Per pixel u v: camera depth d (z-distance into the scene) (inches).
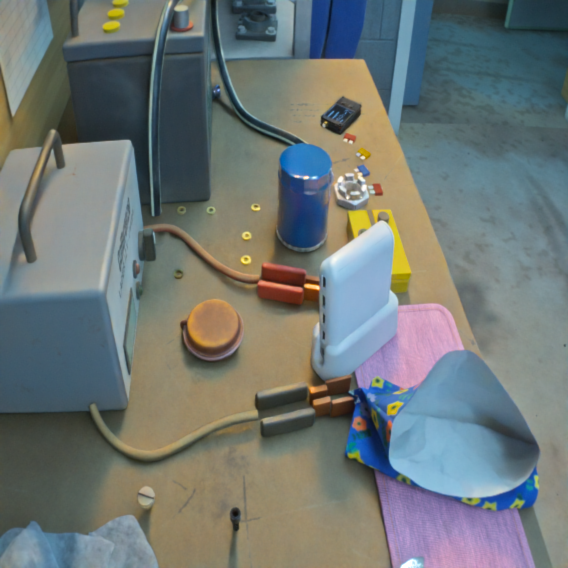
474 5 152.13
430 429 19.30
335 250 26.56
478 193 94.71
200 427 19.58
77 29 23.42
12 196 19.71
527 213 91.79
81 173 20.74
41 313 16.83
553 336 73.53
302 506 18.17
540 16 148.87
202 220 27.62
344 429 20.19
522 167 101.28
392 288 24.56
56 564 15.68
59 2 32.85
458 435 19.12
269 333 23.04
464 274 81.00
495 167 100.57
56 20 32.35
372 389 21.11
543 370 69.57
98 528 17.22
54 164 21.11
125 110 25.14
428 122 109.86
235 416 19.69
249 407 20.65
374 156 32.06
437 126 109.05
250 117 33.25
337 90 37.23
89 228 18.63
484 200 93.46
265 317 23.61
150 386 21.04
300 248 26.13
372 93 37.22
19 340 17.36
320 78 38.29
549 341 72.91
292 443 19.73
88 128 25.37
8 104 24.88
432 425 19.39
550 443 62.30
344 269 19.20
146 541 16.76
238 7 49.78
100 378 18.76
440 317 23.77
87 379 18.72
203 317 22.37
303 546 17.27
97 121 25.24
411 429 19.36
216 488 18.46
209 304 22.85
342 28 89.28
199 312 22.54
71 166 21.03
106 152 21.71
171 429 19.86
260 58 44.15
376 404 18.62
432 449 18.89
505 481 17.59
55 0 31.99
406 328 23.29
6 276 16.96
